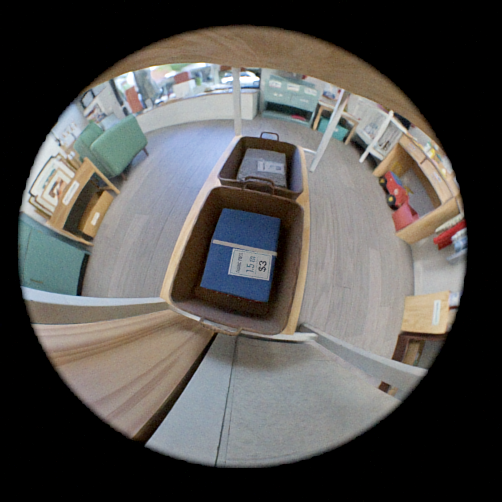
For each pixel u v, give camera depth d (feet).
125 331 0.707
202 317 0.834
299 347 1.407
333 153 3.421
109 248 2.261
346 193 2.712
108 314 0.510
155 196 2.686
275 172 1.510
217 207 1.488
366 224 2.408
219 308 1.172
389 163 2.302
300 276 1.405
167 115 3.949
